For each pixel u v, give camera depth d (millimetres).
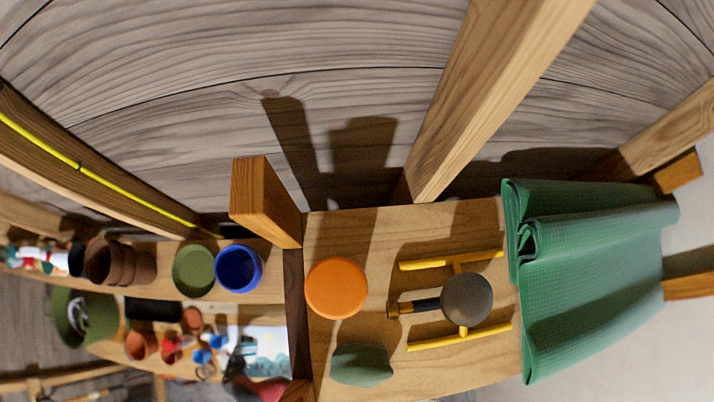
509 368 401
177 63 234
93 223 772
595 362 665
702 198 312
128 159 399
